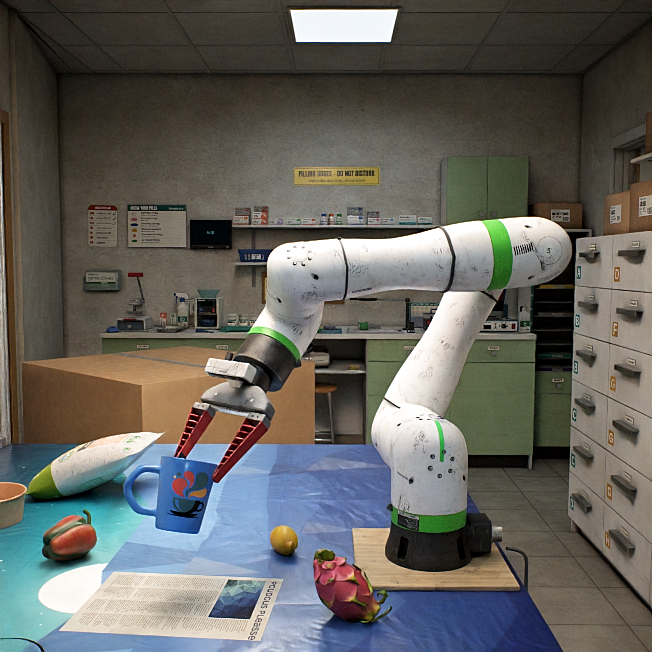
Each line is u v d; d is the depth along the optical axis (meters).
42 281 4.675
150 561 1.341
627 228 3.319
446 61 4.985
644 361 2.855
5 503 1.499
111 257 5.439
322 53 4.805
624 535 3.047
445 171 5.142
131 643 1.052
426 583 1.231
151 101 5.345
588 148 5.161
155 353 3.591
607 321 3.250
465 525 1.324
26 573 1.288
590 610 2.928
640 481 2.888
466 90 5.313
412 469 1.283
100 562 1.336
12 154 4.014
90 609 1.154
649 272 2.813
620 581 3.197
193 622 1.113
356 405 5.496
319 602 1.181
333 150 5.358
